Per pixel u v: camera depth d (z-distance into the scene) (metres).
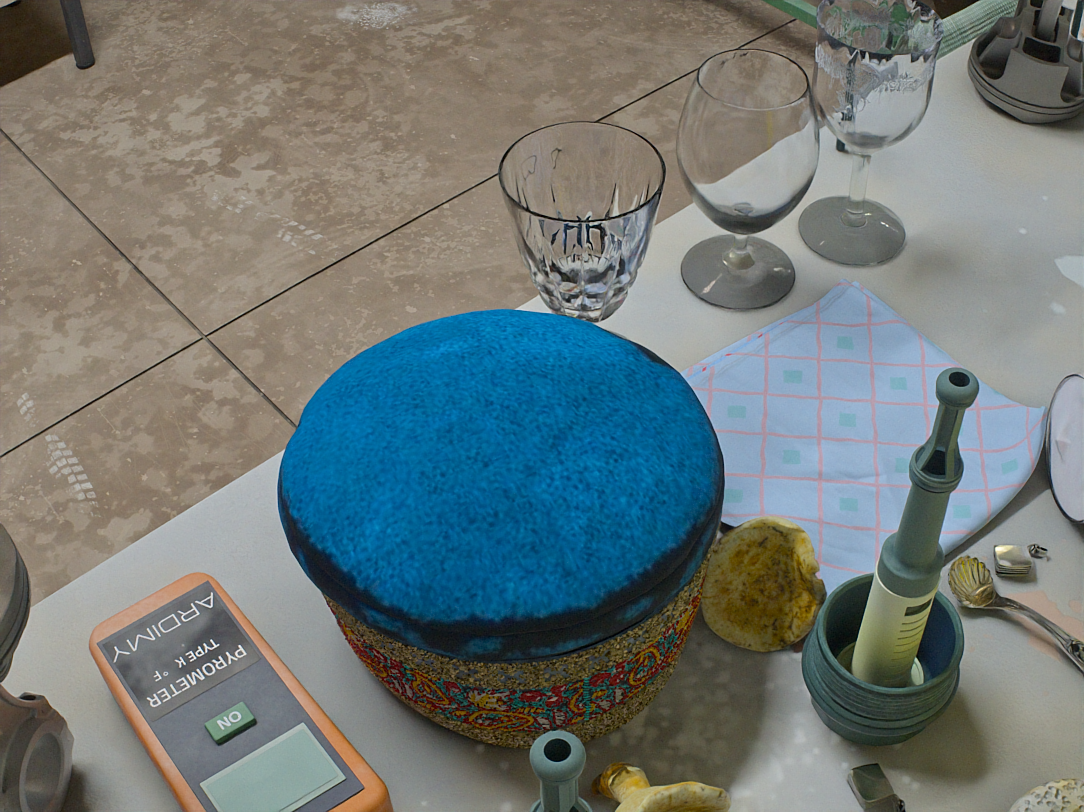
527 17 2.627
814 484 0.720
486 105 2.432
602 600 0.568
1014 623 0.663
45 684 0.654
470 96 2.452
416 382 0.626
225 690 0.606
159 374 2.010
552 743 0.401
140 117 2.453
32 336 2.074
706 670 0.653
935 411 0.752
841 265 0.841
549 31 2.591
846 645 0.654
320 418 0.627
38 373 2.020
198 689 0.606
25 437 1.933
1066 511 0.700
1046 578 0.680
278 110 2.446
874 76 0.739
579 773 0.399
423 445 0.598
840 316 0.804
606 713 0.619
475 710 0.606
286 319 2.079
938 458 0.530
